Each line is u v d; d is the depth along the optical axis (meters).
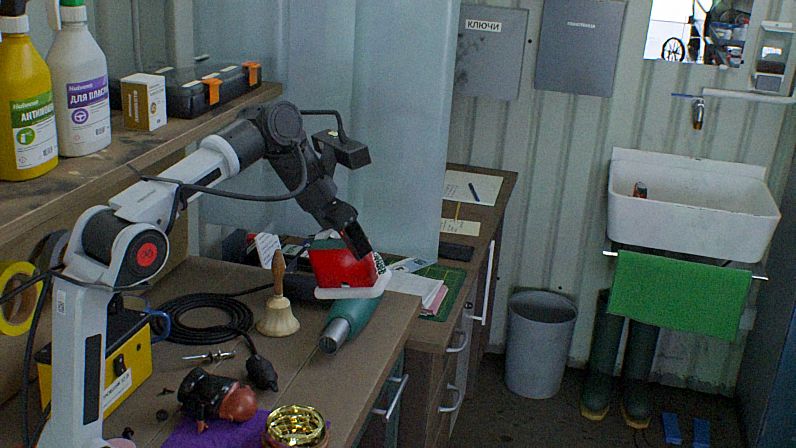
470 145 3.002
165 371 1.411
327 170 1.118
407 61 2.951
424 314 1.924
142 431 1.256
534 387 2.958
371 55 2.200
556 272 3.079
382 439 1.954
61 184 1.025
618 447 2.747
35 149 1.026
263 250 1.946
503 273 3.135
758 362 2.741
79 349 0.895
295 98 2.391
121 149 1.169
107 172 1.078
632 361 2.975
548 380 2.951
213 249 2.002
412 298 1.721
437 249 2.281
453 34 2.803
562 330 2.869
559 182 2.970
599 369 3.012
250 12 1.999
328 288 1.211
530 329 2.870
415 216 2.473
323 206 1.112
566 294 3.099
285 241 2.275
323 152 1.130
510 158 2.973
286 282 1.646
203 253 1.963
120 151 1.160
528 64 2.841
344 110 2.684
